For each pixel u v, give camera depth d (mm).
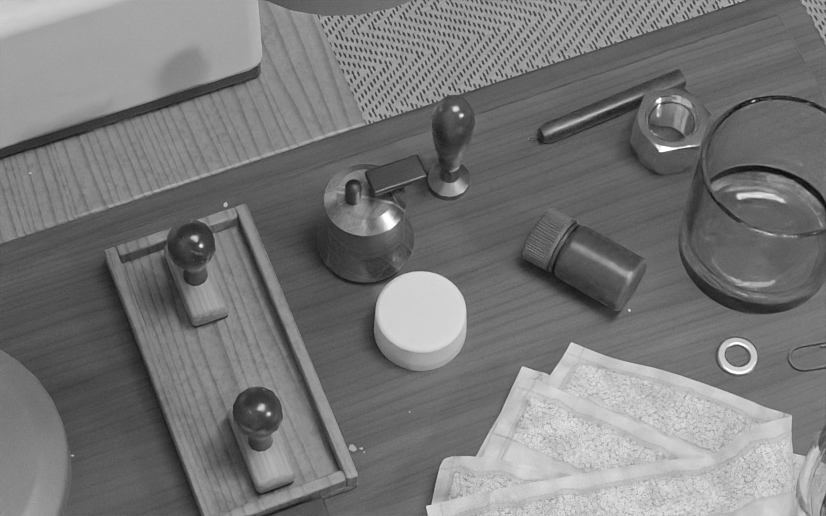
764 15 1343
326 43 1413
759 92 1309
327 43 1413
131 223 1268
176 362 1212
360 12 821
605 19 2278
